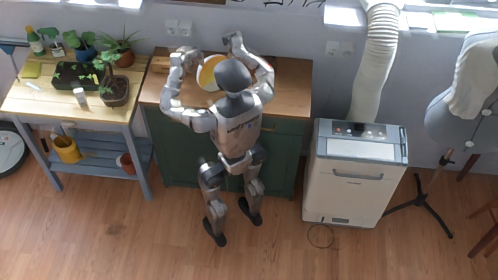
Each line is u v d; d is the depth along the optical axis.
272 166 2.612
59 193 2.952
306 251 2.743
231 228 2.822
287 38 2.329
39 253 2.734
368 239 2.784
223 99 1.902
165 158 2.658
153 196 2.941
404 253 2.736
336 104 2.677
